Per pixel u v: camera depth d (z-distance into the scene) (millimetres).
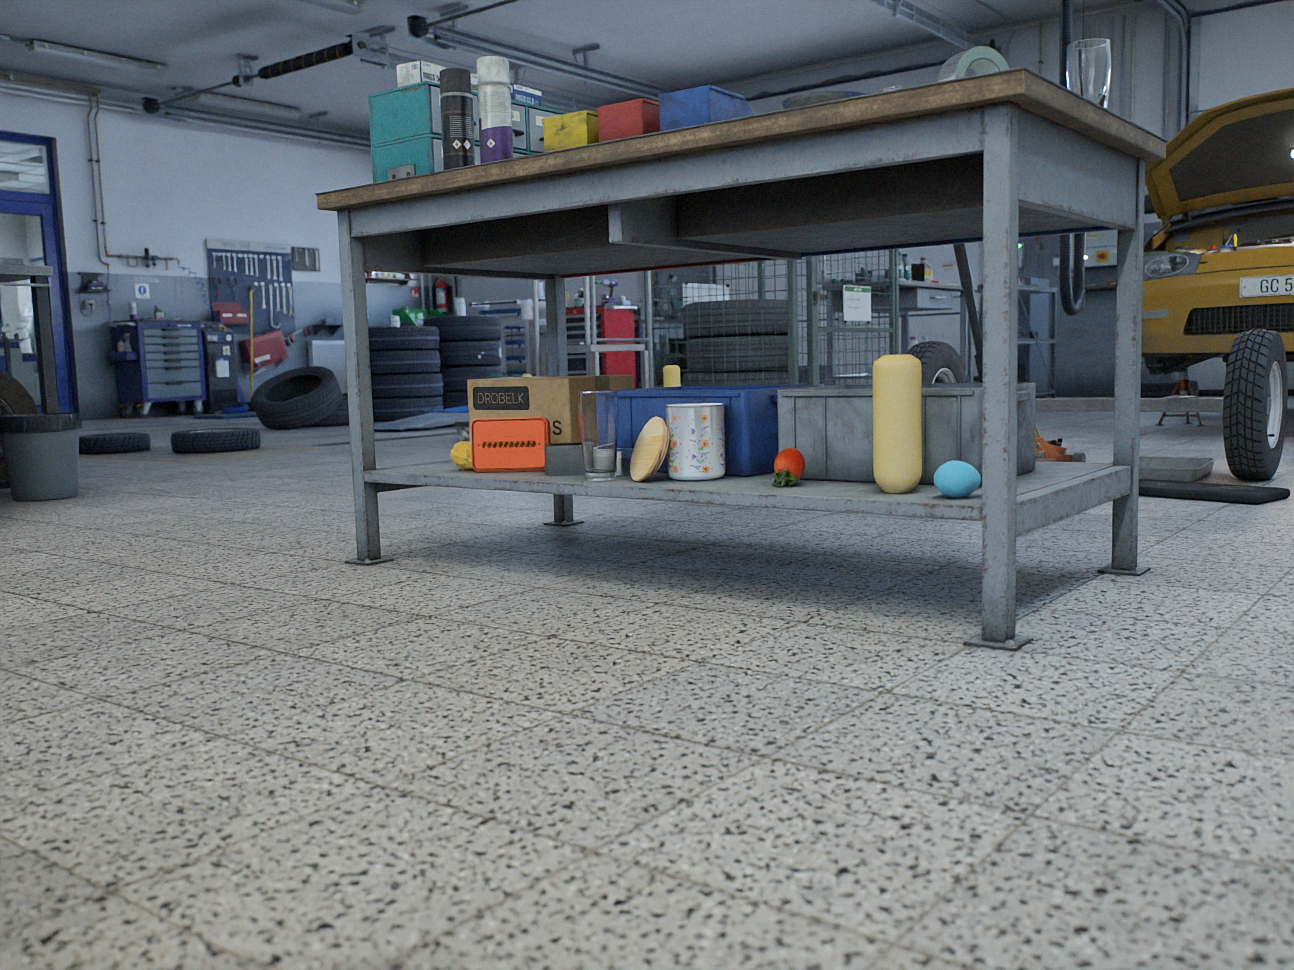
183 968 876
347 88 12163
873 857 1034
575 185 2169
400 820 1150
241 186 13100
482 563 2621
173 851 1091
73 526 3477
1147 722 1382
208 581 2496
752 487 2077
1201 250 5781
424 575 2492
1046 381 9424
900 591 2181
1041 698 1489
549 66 10466
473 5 9478
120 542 3116
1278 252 5043
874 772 1244
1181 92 9590
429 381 9623
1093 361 10359
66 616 2175
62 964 887
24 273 4419
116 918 960
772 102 11981
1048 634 1821
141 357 11712
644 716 1462
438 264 2691
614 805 1172
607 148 2070
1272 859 1007
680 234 2266
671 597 2187
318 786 1250
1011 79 1623
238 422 10261
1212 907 924
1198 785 1180
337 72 11494
